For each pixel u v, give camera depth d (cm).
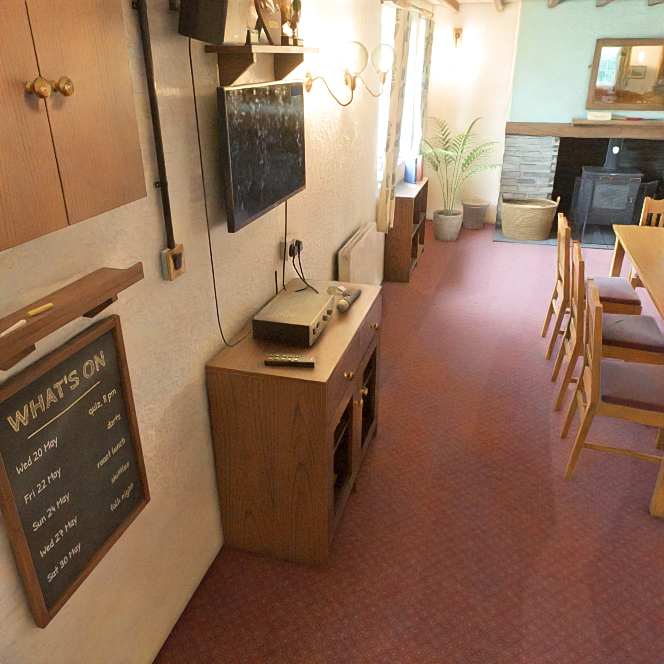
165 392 176.2
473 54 606.8
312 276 306.1
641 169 636.3
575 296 310.8
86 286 128.0
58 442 130.3
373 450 286.4
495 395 332.1
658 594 209.1
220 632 196.1
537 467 274.0
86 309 119.3
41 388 123.3
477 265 537.8
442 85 627.0
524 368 360.7
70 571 139.5
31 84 97.8
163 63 155.3
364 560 223.9
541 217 589.0
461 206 673.0
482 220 647.7
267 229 238.8
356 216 385.1
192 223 179.6
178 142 167.0
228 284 209.1
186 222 176.3
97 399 141.9
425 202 553.2
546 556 225.3
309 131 275.6
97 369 140.6
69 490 135.8
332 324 226.6
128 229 149.2
